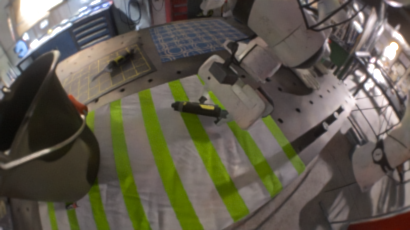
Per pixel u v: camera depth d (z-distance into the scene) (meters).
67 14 1.124
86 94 0.384
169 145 0.313
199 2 1.584
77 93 0.386
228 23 0.783
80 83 0.416
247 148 0.319
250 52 0.255
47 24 0.957
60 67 0.502
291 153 0.314
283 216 0.872
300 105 0.412
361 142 1.051
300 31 0.140
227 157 0.305
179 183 0.267
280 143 0.330
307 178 1.054
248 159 0.304
